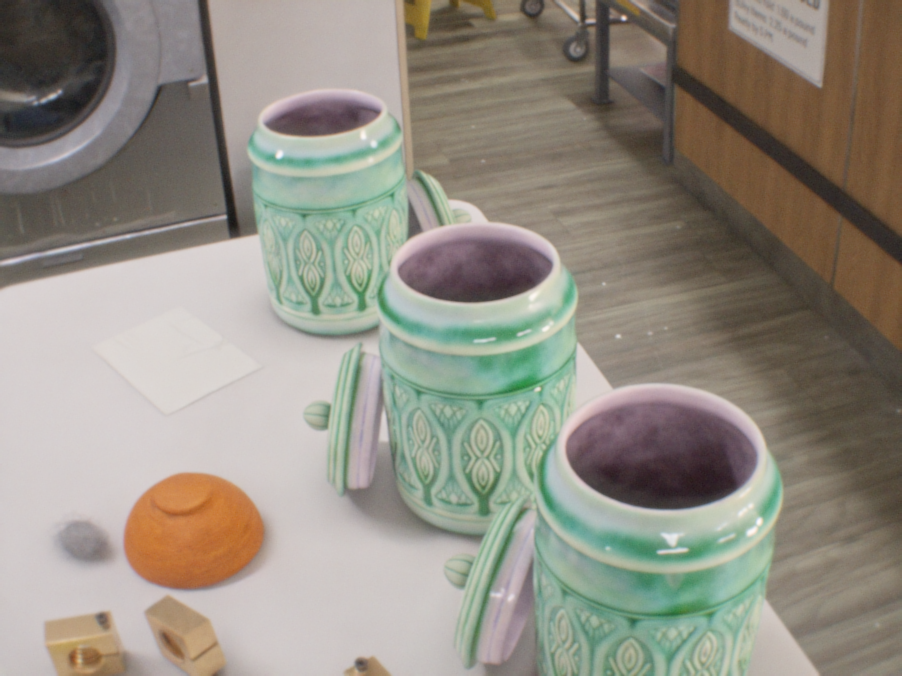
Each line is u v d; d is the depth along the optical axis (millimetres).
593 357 2662
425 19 4421
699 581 675
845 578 2045
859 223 2482
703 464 797
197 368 1186
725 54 2921
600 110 3820
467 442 905
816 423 2425
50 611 907
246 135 2780
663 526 665
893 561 2070
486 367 866
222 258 1372
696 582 675
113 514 1005
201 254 1383
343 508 1005
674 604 683
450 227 953
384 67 2798
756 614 738
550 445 744
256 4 2618
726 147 3034
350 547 964
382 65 2794
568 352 909
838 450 2347
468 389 877
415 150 3612
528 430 909
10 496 1027
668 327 2750
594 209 3247
